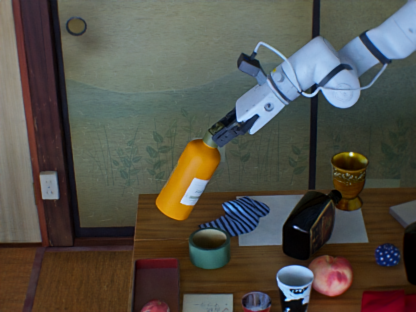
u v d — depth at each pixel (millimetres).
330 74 2089
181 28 3250
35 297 3356
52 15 3227
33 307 3310
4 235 3599
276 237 2386
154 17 3231
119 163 3498
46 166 3438
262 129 3430
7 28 3205
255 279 2252
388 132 3393
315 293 2201
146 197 2553
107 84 3349
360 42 2166
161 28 3250
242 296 2201
